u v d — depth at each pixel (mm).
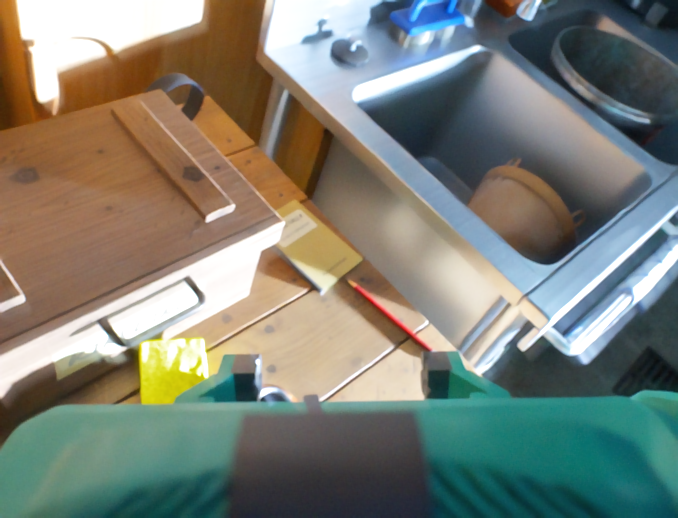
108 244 574
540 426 87
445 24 1132
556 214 1101
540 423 88
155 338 687
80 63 900
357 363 763
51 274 538
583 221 1216
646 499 76
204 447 83
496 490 76
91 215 589
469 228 855
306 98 958
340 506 74
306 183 1481
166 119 701
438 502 76
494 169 1191
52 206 583
